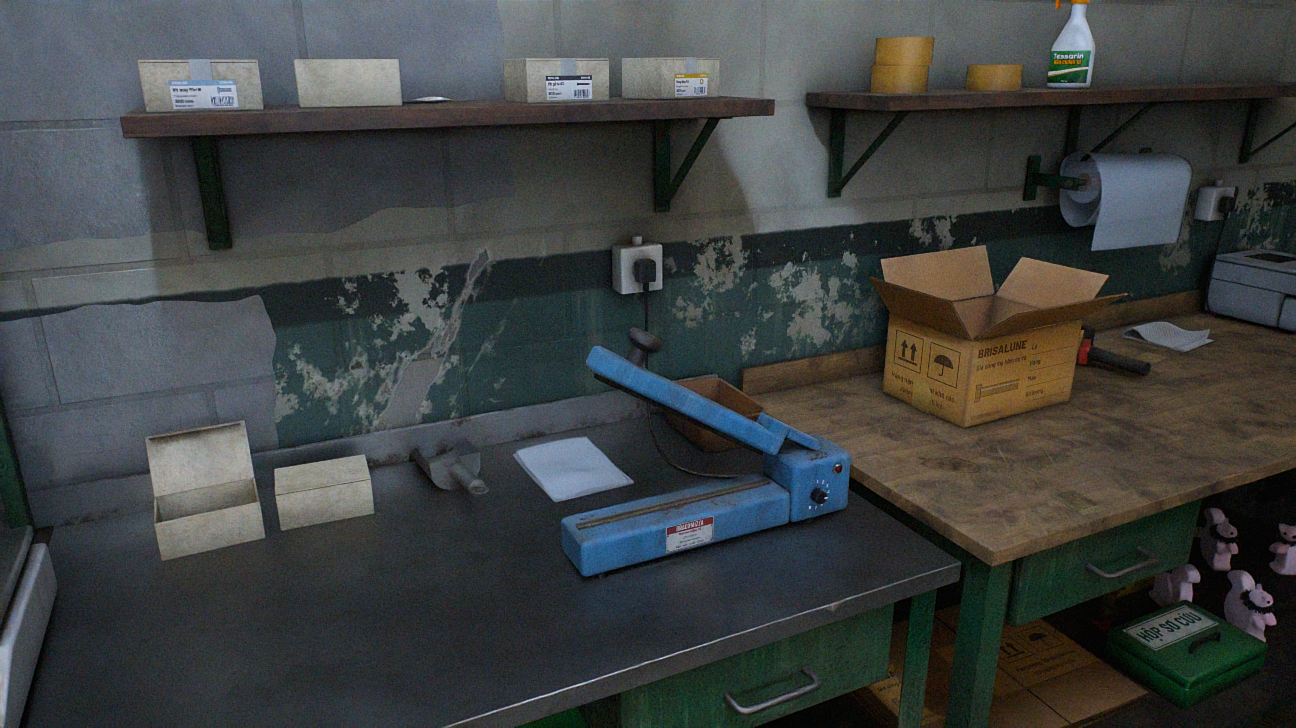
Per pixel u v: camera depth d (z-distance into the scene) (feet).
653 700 3.453
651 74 4.421
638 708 3.430
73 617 3.579
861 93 5.223
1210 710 5.898
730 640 3.442
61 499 4.250
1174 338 7.011
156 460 4.196
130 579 3.842
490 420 5.125
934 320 5.351
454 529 4.239
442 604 3.650
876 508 4.412
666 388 3.757
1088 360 6.574
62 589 3.772
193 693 3.140
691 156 4.823
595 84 4.322
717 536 4.027
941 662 6.179
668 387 3.761
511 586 3.772
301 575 3.864
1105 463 4.889
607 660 3.300
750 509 4.068
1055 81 5.880
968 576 4.279
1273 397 5.830
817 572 3.861
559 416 5.318
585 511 4.401
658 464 4.913
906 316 5.612
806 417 5.551
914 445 5.135
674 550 3.938
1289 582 7.337
